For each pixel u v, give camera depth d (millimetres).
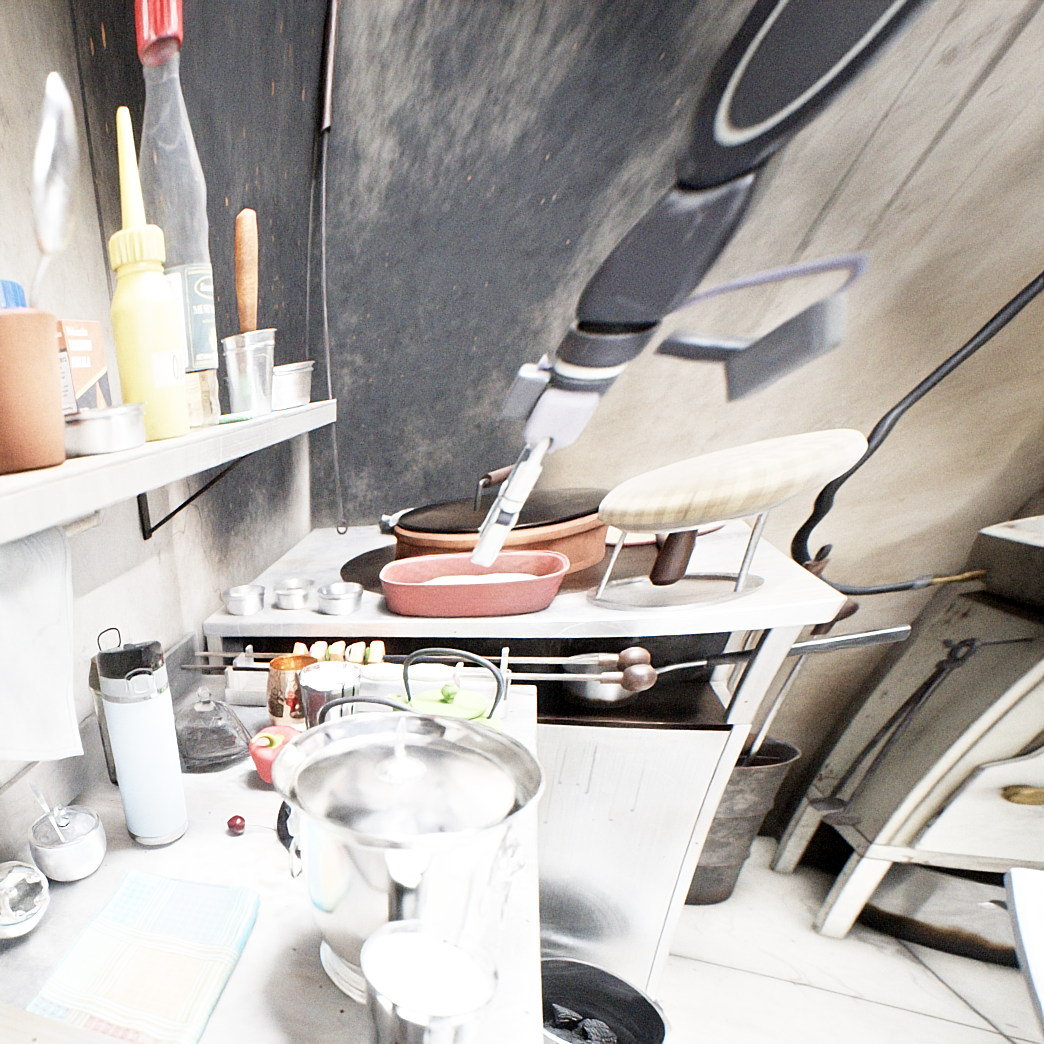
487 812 472
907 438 1556
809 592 977
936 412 1540
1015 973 1593
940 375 1361
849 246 1489
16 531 382
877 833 1522
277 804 880
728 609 977
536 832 759
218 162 1223
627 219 1527
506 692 1061
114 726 755
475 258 1605
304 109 1557
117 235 557
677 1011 1487
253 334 788
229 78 1231
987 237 1472
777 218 1491
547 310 1596
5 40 781
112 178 947
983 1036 1479
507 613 1094
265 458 1604
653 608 1017
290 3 1420
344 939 543
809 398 1554
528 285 1592
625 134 1502
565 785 1185
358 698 755
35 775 879
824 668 1730
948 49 1431
